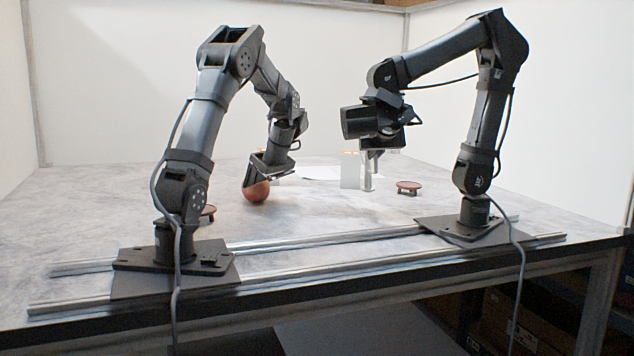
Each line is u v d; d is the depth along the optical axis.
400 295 0.801
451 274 0.821
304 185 1.345
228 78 0.742
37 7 1.368
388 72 0.802
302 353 1.546
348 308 0.763
